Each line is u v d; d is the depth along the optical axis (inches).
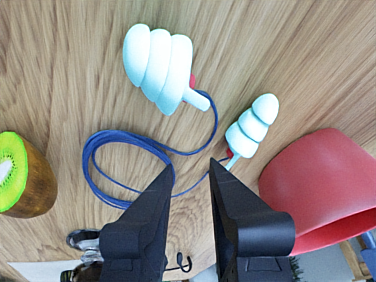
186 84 3.50
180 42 3.22
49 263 12.52
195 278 81.95
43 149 5.19
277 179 6.74
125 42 3.15
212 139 5.86
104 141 5.09
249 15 3.50
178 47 3.22
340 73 4.73
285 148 6.63
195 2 3.24
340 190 5.23
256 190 8.90
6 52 3.39
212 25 3.53
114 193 7.35
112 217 8.87
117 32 3.40
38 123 4.56
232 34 3.70
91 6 3.08
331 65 4.52
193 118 5.13
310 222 5.61
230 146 5.54
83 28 3.29
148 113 4.80
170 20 3.38
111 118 4.75
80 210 7.96
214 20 3.48
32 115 4.38
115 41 3.50
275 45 3.98
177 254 14.33
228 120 5.36
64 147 5.24
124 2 3.10
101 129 4.96
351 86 5.08
